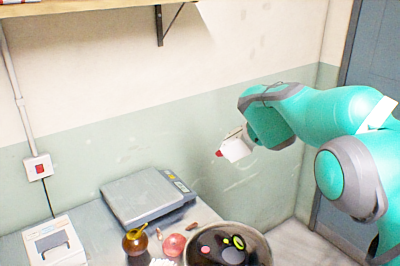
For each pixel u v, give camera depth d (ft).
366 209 1.346
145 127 4.567
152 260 3.485
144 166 4.822
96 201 4.452
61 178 4.103
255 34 5.137
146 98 4.397
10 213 3.884
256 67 5.435
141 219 3.954
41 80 3.526
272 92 2.278
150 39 4.102
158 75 4.371
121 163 4.558
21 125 3.579
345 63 5.920
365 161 1.333
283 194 7.593
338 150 1.396
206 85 4.938
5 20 3.129
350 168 1.337
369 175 1.317
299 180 7.770
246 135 3.139
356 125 1.600
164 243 3.698
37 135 3.723
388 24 5.147
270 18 5.198
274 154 6.738
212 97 5.104
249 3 4.828
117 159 4.493
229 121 5.546
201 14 4.407
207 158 5.572
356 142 1.396
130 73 4.117
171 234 3.832
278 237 7.675
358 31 5.574
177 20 4.226
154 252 3.679
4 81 3.320
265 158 6.600
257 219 7.326
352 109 1.602
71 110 3.848
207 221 4.107
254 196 6.894
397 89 5.307
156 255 3.642
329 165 1.411
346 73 5.971
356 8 5.481
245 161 6.241
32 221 4.092
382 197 1.315
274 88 2.329
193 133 5.156
